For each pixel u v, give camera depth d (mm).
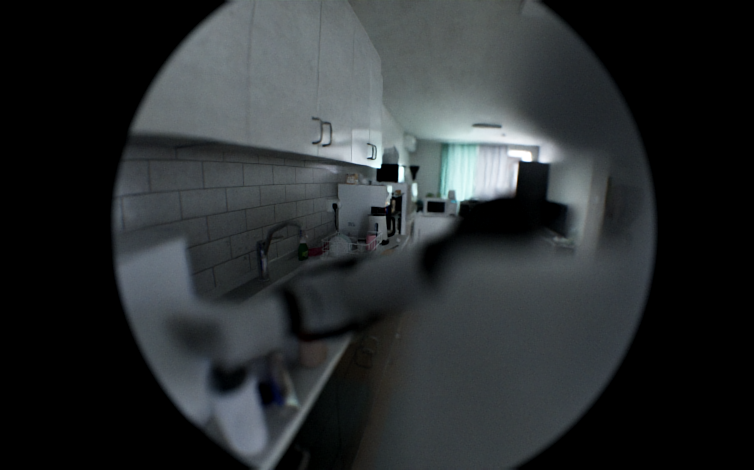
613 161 58
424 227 3279
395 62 1887
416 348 109
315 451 574
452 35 1441
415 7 1183
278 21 655
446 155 5839
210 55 463
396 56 1782
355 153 1415
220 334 256
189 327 249
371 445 1130
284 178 1282
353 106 1324
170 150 675
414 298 298
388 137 3615
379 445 1131
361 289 346
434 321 115
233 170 943
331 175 1833
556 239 3662
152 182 629
